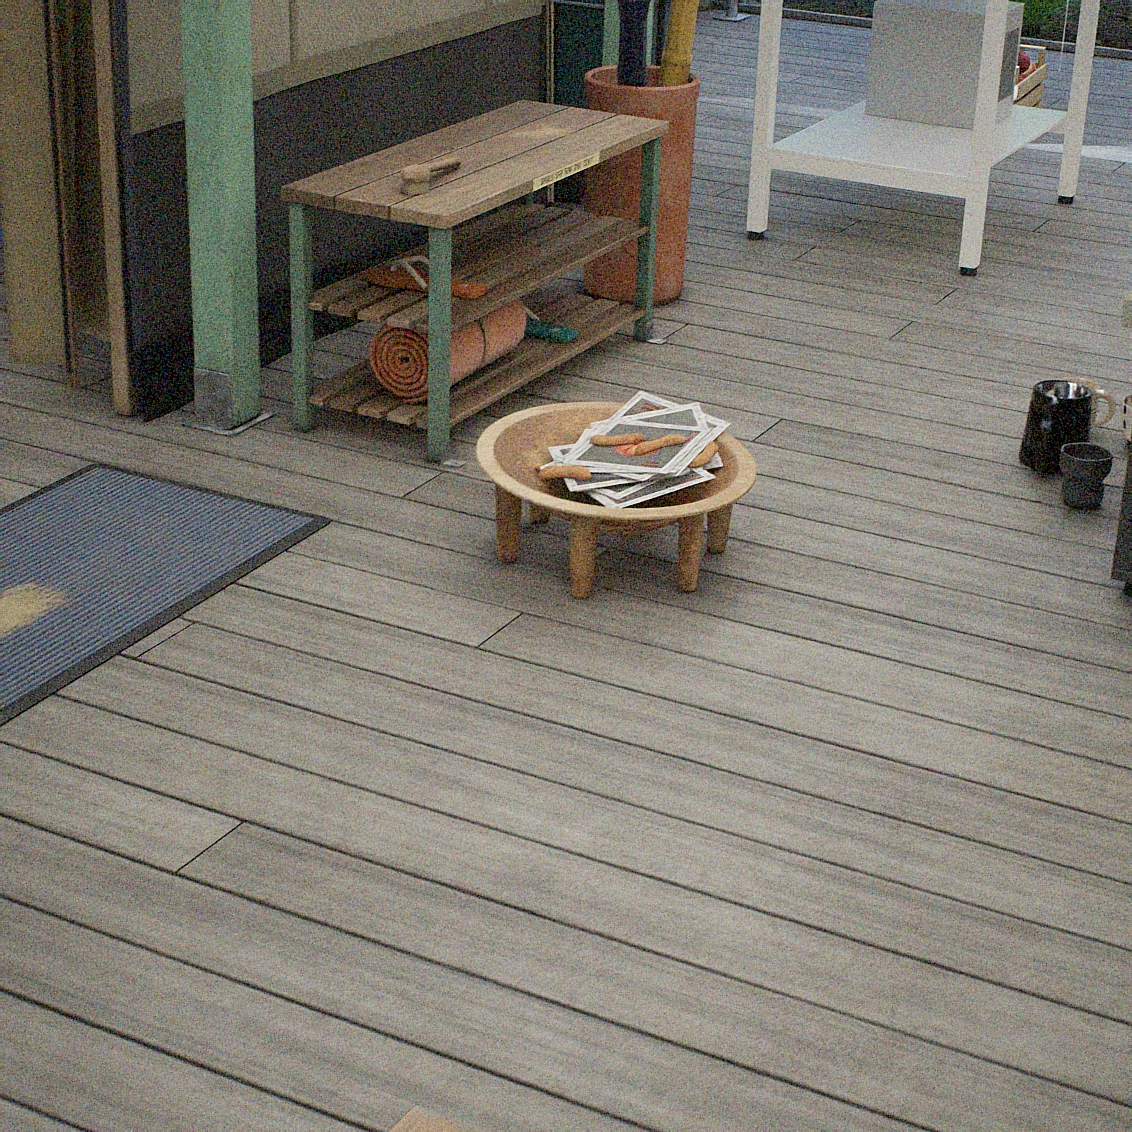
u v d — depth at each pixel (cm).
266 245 436.5
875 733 308.5
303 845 276.6
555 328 442.9
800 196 579.4
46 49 390.8
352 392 409.0
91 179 416.4
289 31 429.0
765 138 528.6
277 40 424.9
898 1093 234.7
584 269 491.2
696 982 252.2
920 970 255.9
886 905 268.3
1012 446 414.2
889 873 275.0
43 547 355.8
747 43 770.6
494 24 497.8
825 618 342.4
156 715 306.6
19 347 416.0
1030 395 441.0
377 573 352.7
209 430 407.5
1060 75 736.8
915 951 259.4
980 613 346.0
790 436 415.4
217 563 352.3
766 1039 242.7
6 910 261.1
